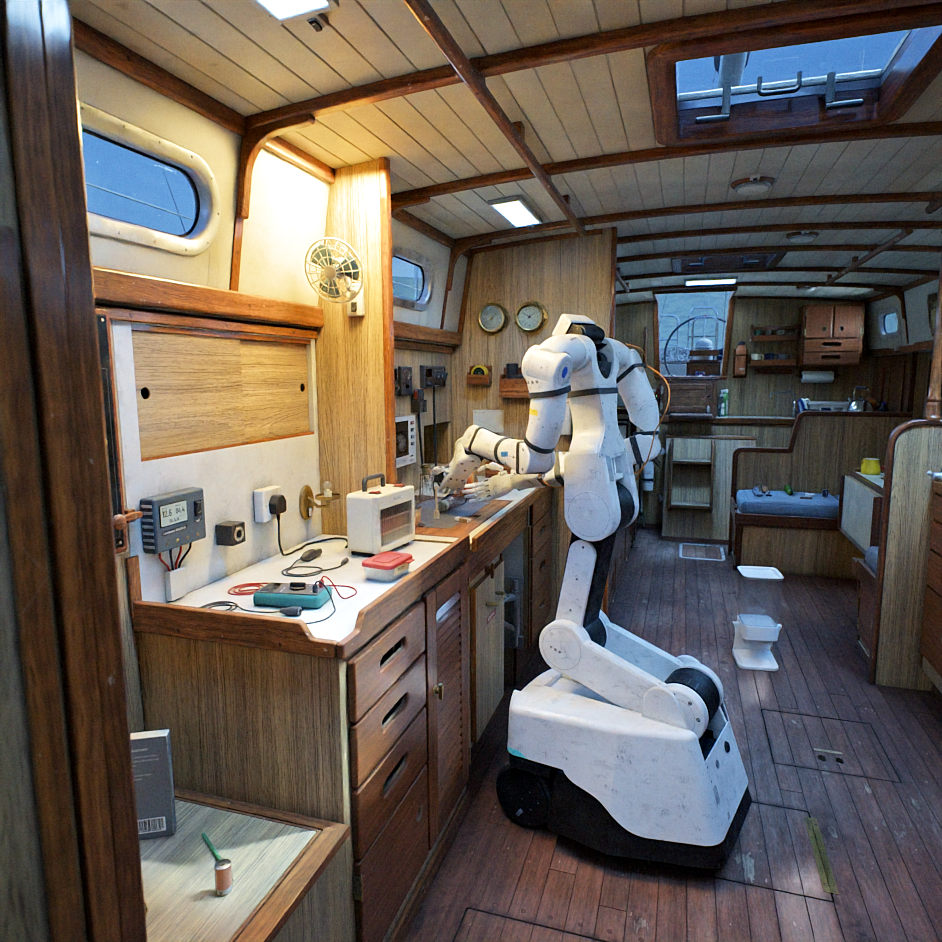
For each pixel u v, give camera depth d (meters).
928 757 2.255
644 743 1.720
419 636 1.536
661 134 1.723
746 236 3.113
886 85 1.567
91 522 0.496
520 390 2.982
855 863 1.768
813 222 2.811
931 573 2.596
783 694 2.701
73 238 0.473
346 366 1.926
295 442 1.863
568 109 1.586
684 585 4.099
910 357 4.300
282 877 1.116
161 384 1.385
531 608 2.742
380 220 1.829
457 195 2.217
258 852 1.175
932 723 2.474
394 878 1.448
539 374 1.681
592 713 1.813
